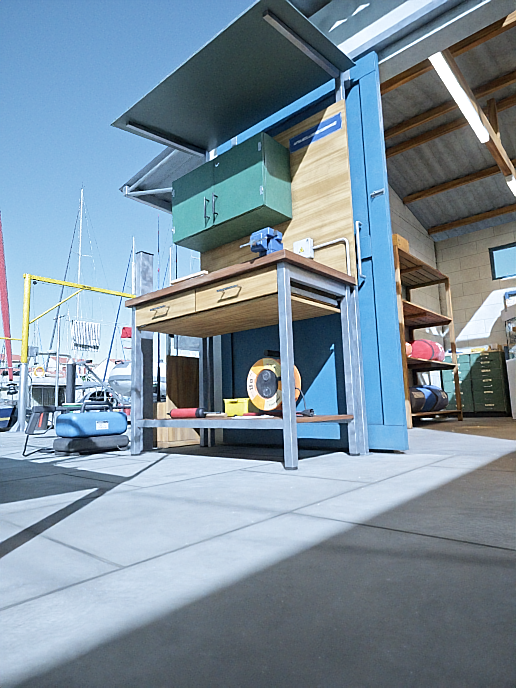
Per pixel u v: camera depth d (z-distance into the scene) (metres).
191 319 2.286
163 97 2.507
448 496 1.168
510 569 0.659
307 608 0.554
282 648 0.465
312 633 0.493
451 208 6.272
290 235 2.559
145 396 2.798
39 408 2.554
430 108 4.560
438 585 0.610
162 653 0.463
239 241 2.837
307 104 2.690
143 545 0.832
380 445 2.187
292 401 1.766
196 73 2.337
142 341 2.830
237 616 0.539
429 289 6.490
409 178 5.731
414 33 2.332
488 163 5.361
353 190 2.440
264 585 0.629
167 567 0.713
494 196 5.894
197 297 2.187
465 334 6.500
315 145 2.495
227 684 0.408
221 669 0.431
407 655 0.445
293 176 2.583
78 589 0.636
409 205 6.304
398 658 0.440
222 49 2.183
